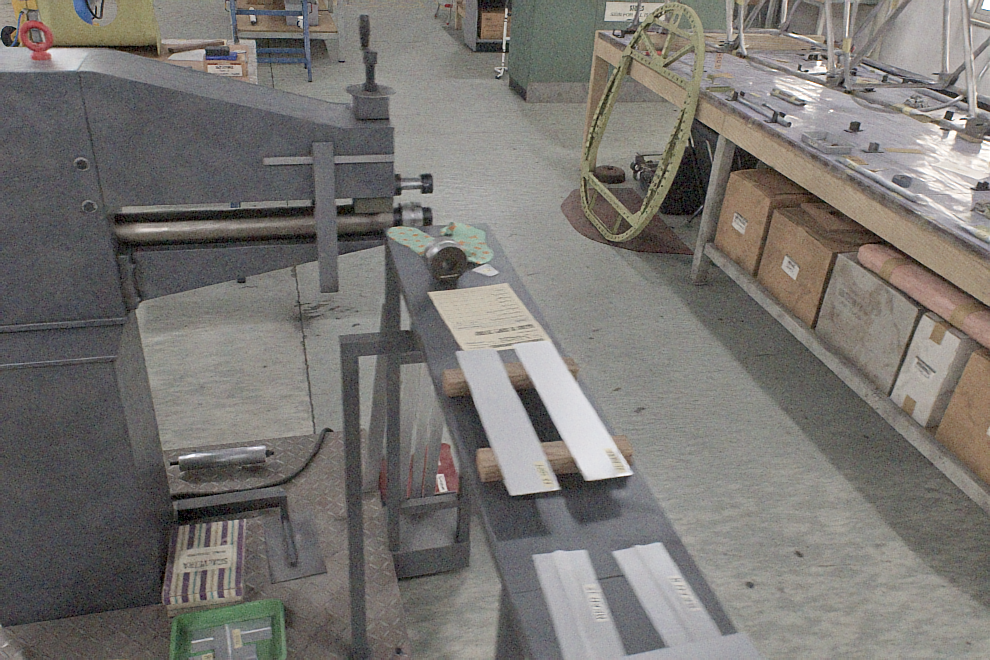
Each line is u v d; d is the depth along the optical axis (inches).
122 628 72.44
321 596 76.92
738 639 31.56
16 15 175.07
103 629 72.22
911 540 97.75
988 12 253.20
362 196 65.02
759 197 133.64
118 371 62.96
